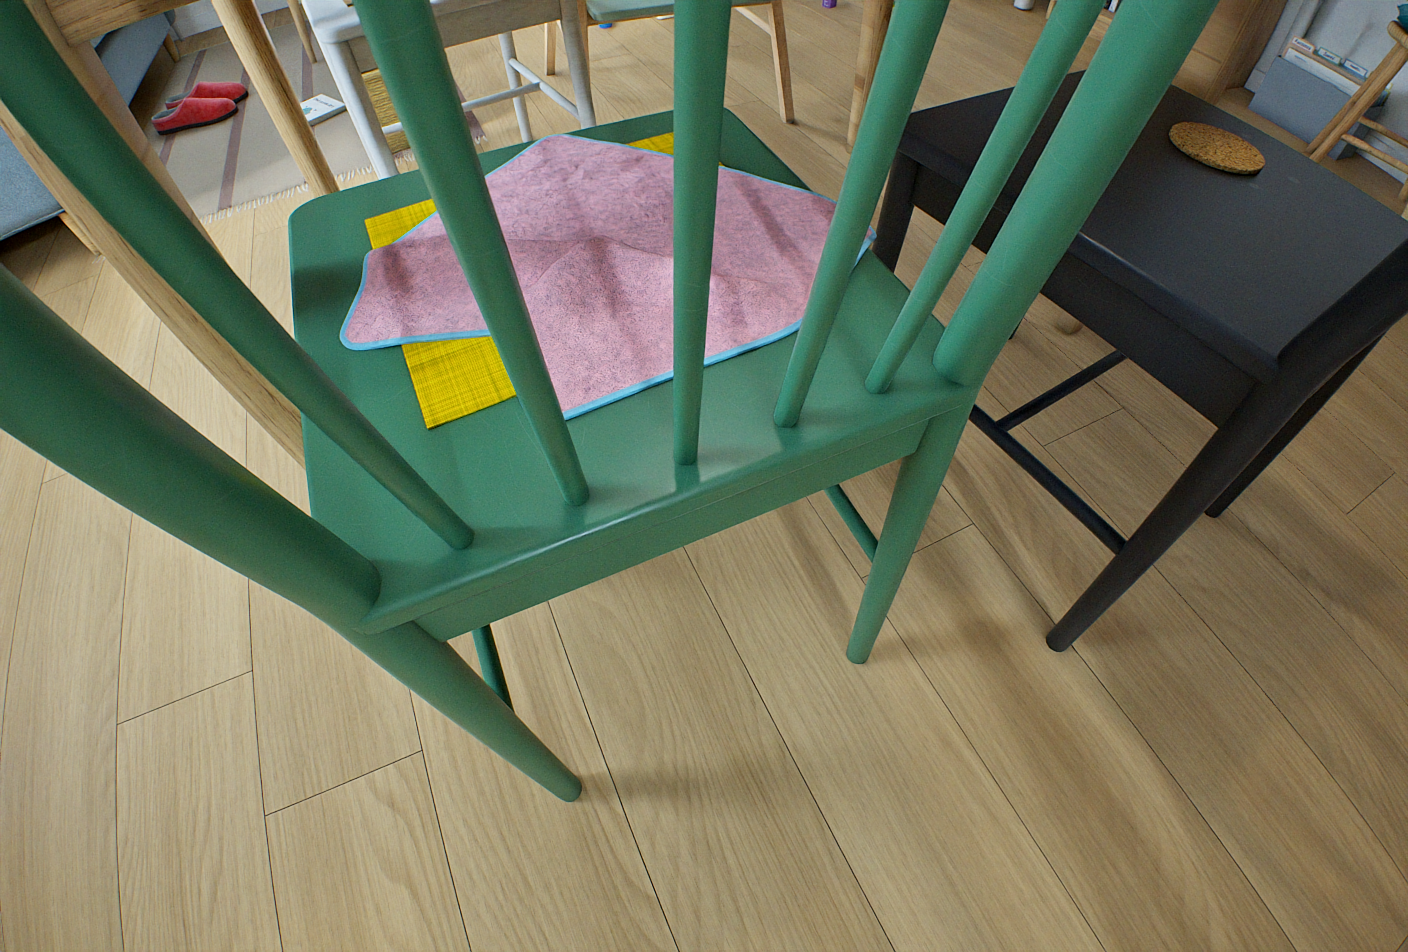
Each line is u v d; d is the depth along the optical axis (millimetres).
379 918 564
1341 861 564
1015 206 271
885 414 346
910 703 690
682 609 760
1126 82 200
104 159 96
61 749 642
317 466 326
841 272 232
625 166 501
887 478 873
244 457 904
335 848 600
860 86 1286
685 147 156
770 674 712
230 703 686
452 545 291
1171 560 790
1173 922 549
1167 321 434
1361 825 583
